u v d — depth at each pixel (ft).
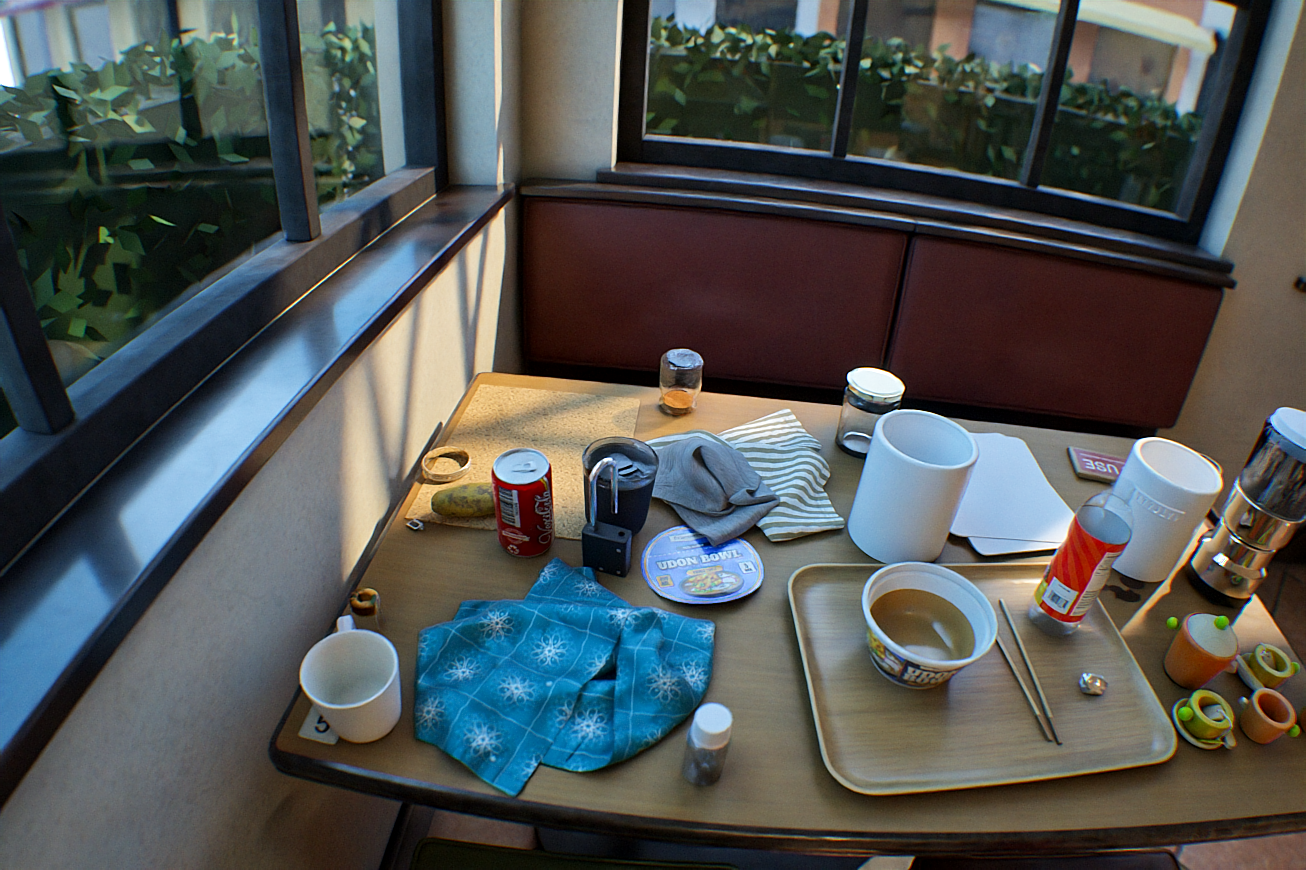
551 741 2.013
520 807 1.841
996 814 1.818
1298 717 2.010
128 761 1.502
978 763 1.957
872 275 4.895
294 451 2.340
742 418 3.605
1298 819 1.681
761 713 2.143
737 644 2.382
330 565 2.682
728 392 5.742
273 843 2.226
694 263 5.016
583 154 4.883
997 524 2.909
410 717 2.056
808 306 5.059
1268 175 4.192
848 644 2.373
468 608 2.423
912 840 1.772
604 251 5.016
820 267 4.916
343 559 2.799
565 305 5.248
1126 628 2.435
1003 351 5.047
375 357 2.945
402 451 3.370
